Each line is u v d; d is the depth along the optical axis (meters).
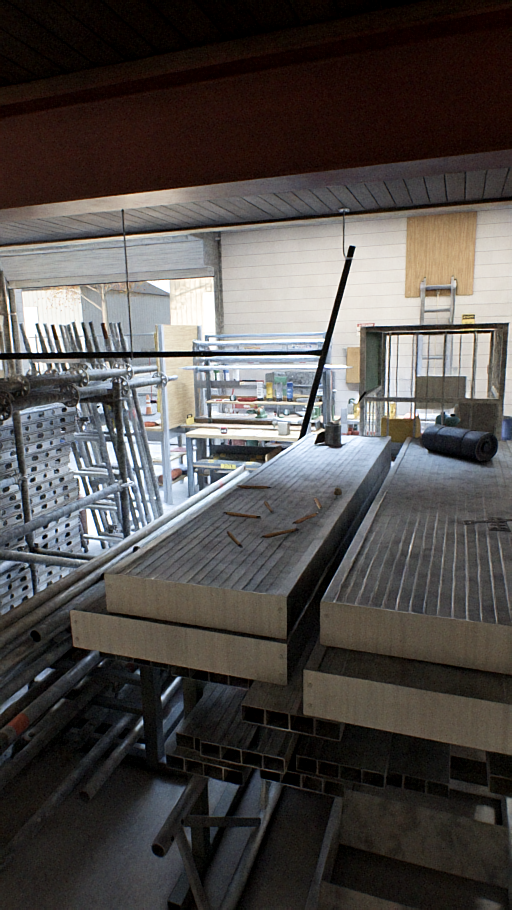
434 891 1.863
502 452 2.902
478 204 3.117
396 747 1.598
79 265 8.944
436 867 1.910
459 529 1.802
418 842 1.962
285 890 1.879
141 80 1.446
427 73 1.292
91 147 1.595
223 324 8.560
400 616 1.274
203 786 1.783
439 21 1.205
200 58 1.385
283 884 1.899
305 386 5.991
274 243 8.073
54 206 1.628
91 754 2.249
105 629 1.534
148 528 2.988
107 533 4.832
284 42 1.316
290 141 1.418
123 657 1.689
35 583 3.784
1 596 3.631
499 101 1.258
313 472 2.583
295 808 2.202
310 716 1.273
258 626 1.399
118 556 2.708
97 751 2.271
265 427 5.999
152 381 3.873
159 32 1.313
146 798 2.267
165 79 1.443
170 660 1.483
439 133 1.309
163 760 2.398
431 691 1.168
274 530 1.835
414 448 3.053
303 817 2.160
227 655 1.422
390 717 1.210
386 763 1.478
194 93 1.472
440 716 1.173
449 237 7.309
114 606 1.533
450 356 7.307
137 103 1.526
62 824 2.155
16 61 1.434
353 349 7.915
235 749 1.534
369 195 2.940
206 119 1.475
